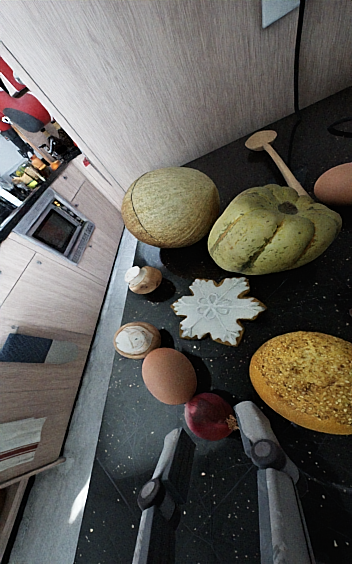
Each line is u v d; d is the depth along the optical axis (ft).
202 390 0.506
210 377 0.515
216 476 0.402
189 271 0.772
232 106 1.107
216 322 0.571
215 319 0.578
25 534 3.048
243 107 1.110
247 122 1.177
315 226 0.394
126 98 1.080
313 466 0.352
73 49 0.917
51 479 3.352
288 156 0.909
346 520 0.307
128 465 0.485
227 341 0.530
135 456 0.489
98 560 0.410
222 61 0.947
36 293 3.739
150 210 0.606
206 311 0.600
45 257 4.105
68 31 0.868
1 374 2.945
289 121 1.087
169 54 0.928
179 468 0.297
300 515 0.172
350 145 0.769
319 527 0.314
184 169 0.579
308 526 0.319
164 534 0.214
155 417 0.520
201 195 0.579
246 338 0.531
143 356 0.584
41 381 3.422
